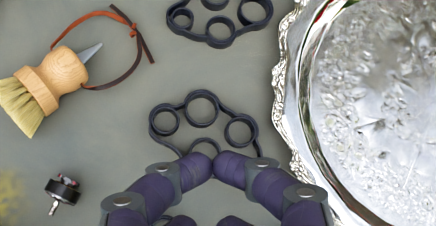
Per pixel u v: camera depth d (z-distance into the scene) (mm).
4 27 397
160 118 391
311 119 401
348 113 405
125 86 395
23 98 340
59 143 380
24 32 398
